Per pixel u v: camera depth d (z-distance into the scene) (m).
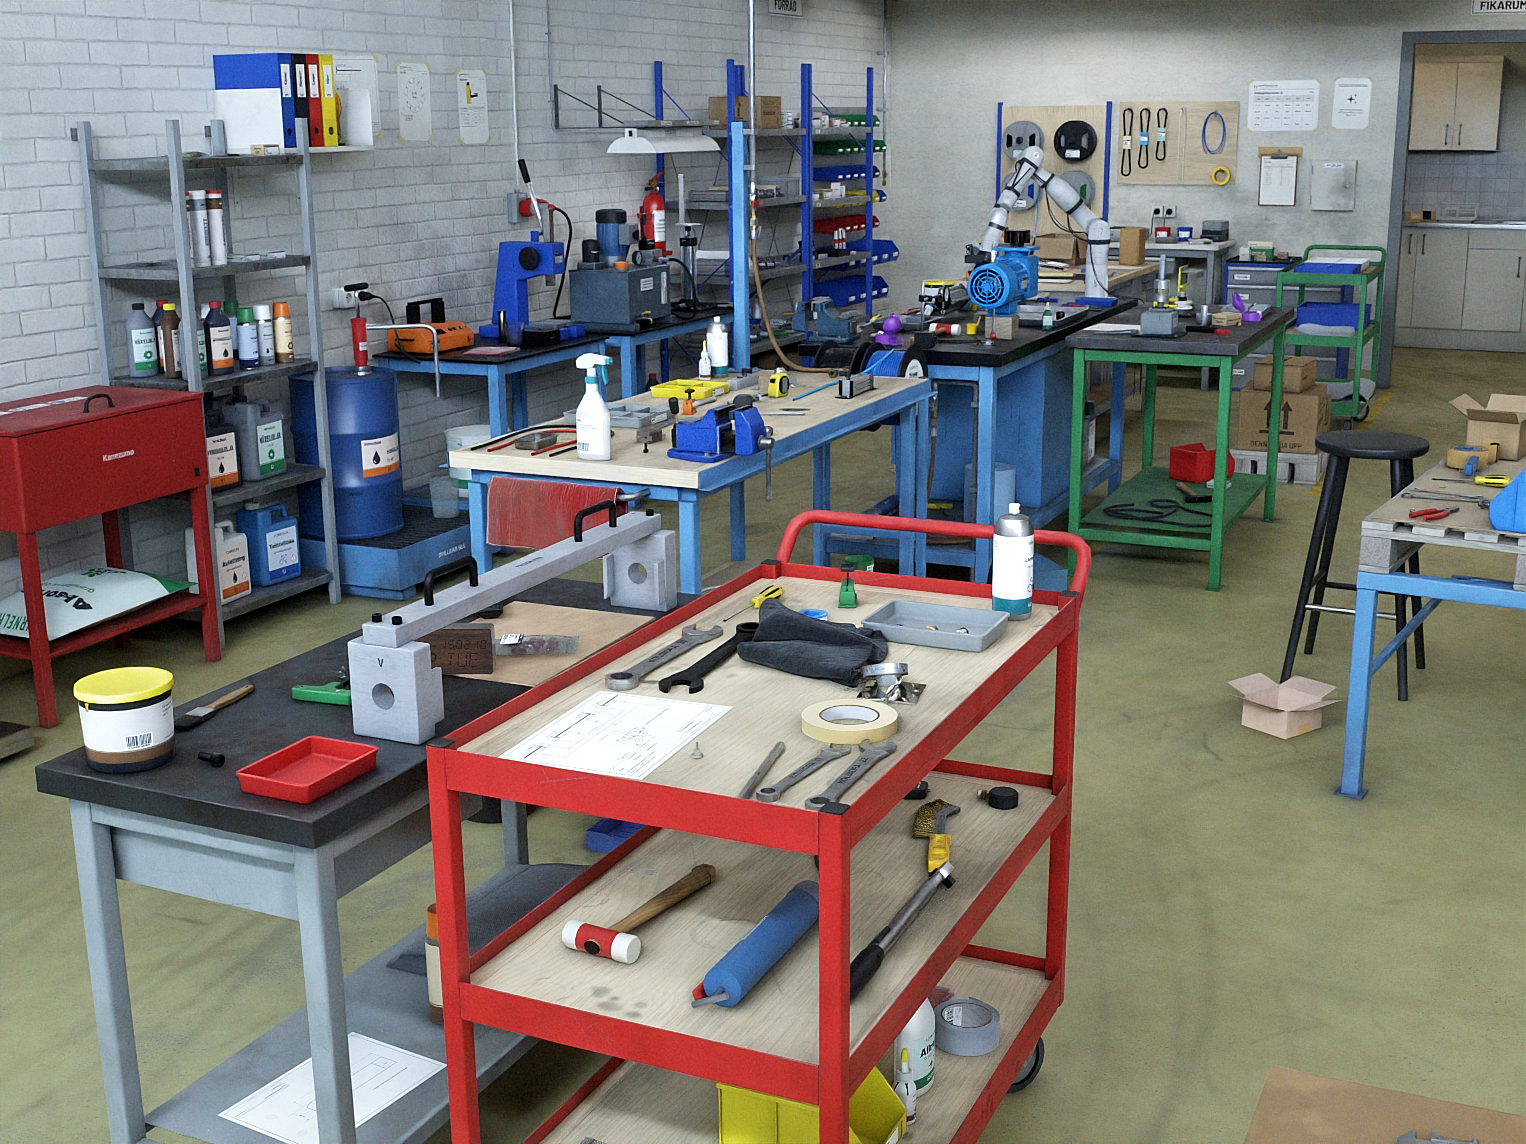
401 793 2.449
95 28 5.548
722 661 2.666
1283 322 6.984
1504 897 3.839
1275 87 10.806
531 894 3.381
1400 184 10.621
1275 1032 3.288
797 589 3.066
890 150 11.951
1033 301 7.525
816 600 2.995
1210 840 4.164
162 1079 3.162
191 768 2.465
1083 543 3.000
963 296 6.963
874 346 5.813
